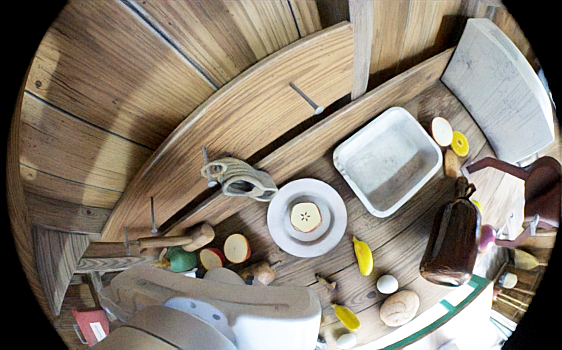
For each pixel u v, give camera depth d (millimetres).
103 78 89
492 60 106
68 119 78
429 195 323
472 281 237
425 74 282
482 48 115
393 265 316
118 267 300
